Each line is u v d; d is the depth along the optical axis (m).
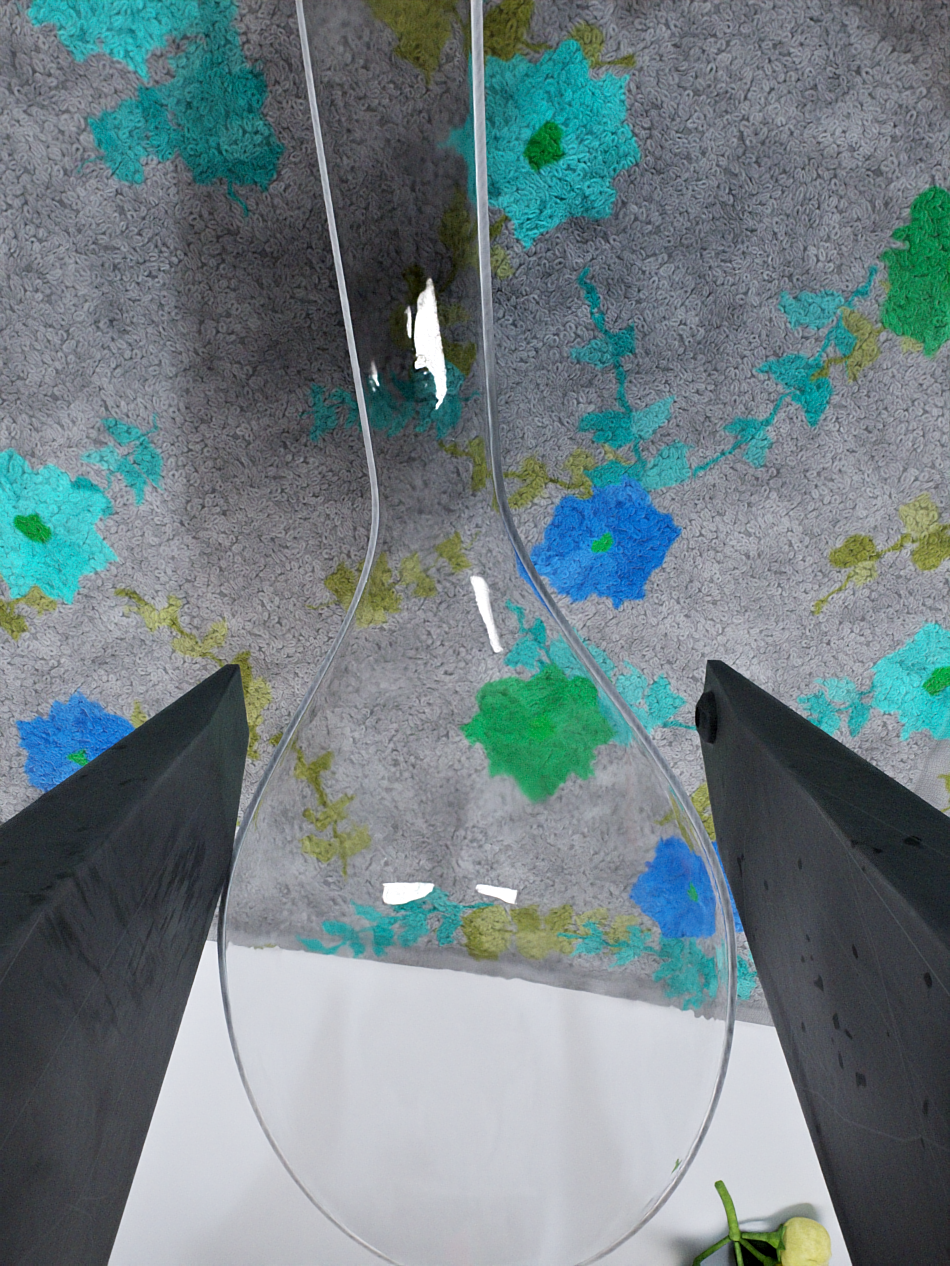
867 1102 0.089
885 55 0.191
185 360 0.211
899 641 0.241
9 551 0.228
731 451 0.221
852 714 0.249
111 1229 0.096
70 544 0.227
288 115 0.193
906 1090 0.083
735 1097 0.308
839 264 0.206
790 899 0.101
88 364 0.211
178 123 0.193
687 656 0.242
